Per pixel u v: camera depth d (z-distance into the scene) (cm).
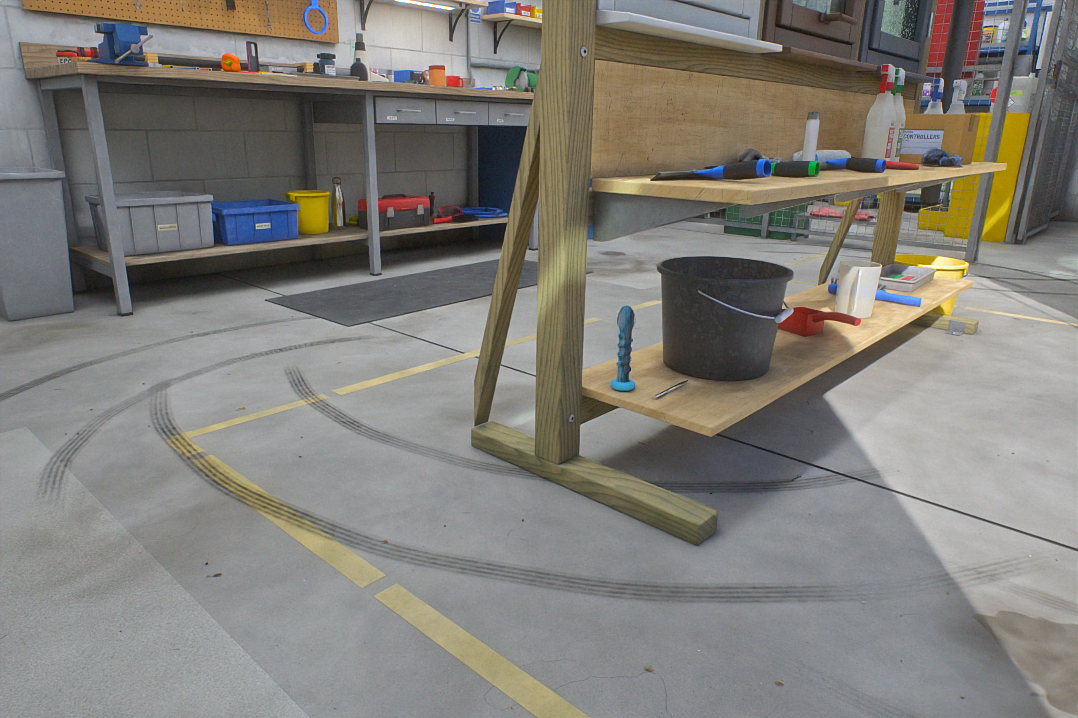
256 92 345.5
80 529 129.9
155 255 285.9
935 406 195.5
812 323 186.9
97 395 193.7
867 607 112.0
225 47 336.4
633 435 173.8
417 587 115.2
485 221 406.3
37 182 257.6
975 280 366.6
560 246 135.1
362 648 101.5
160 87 314.4
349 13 378.5
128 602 110.4
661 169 152.5
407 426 176.9
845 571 121.2
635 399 141.5
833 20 188.4
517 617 108.5
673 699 93.3
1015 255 445.5
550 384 144.5
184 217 295.3
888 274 268.7
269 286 327.1
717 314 147.3
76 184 304.0
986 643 104.5
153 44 314.1
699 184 124.7
